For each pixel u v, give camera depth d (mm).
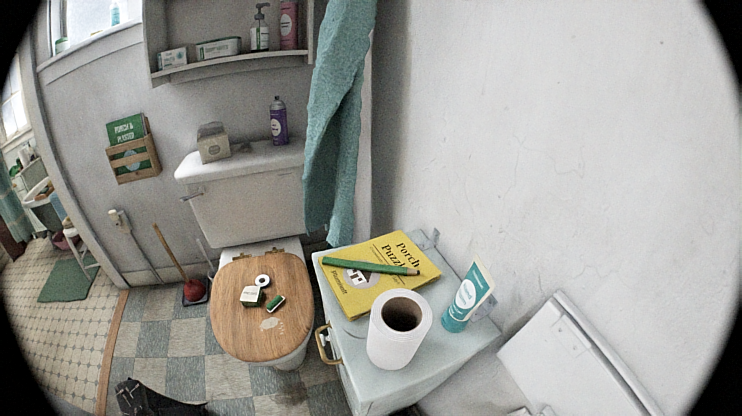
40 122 334
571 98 167
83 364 443
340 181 556
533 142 222
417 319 234
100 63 445
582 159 170
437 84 359
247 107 842
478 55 264
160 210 881
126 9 436
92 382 405
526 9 177
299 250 957
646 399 69
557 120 188
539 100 202
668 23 54
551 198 211
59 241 944
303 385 788
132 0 387
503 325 290
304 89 896
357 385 231
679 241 82
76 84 412
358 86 481
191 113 752
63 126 443
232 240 898
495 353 304
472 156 320
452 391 428
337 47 402
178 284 1092
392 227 633
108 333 667
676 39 53
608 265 149
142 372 604
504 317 288
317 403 728
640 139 111
